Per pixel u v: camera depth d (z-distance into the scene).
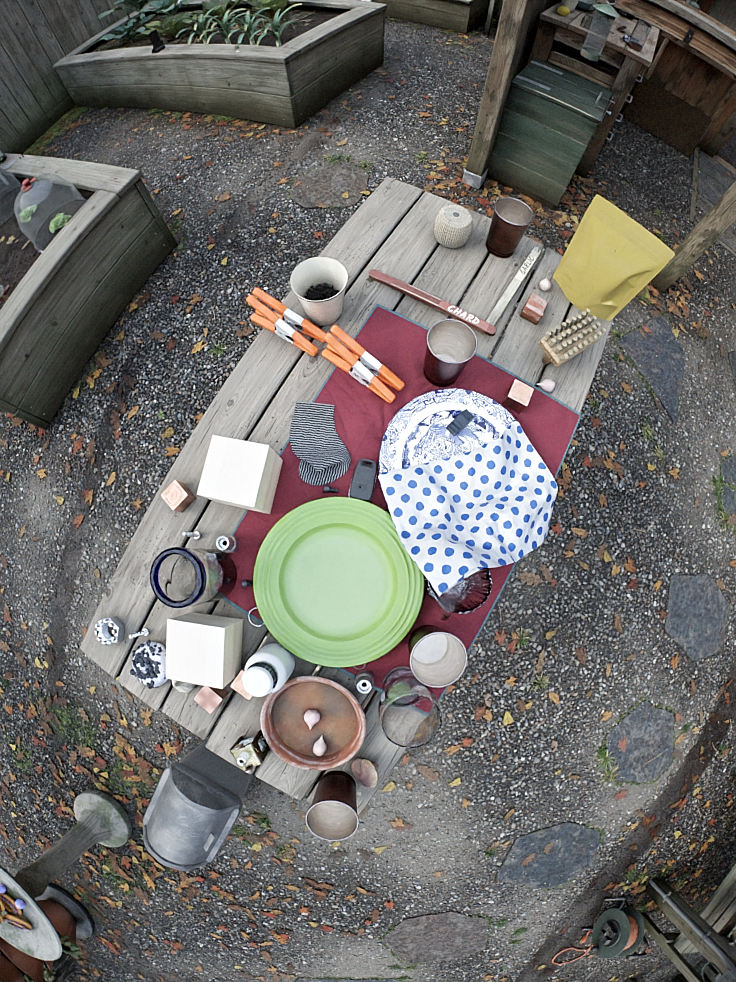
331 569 0.654
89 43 1.659
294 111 1.770
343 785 0.551
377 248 0.778
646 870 1.170
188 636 0.555
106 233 1.319
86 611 1.438
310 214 1.755
